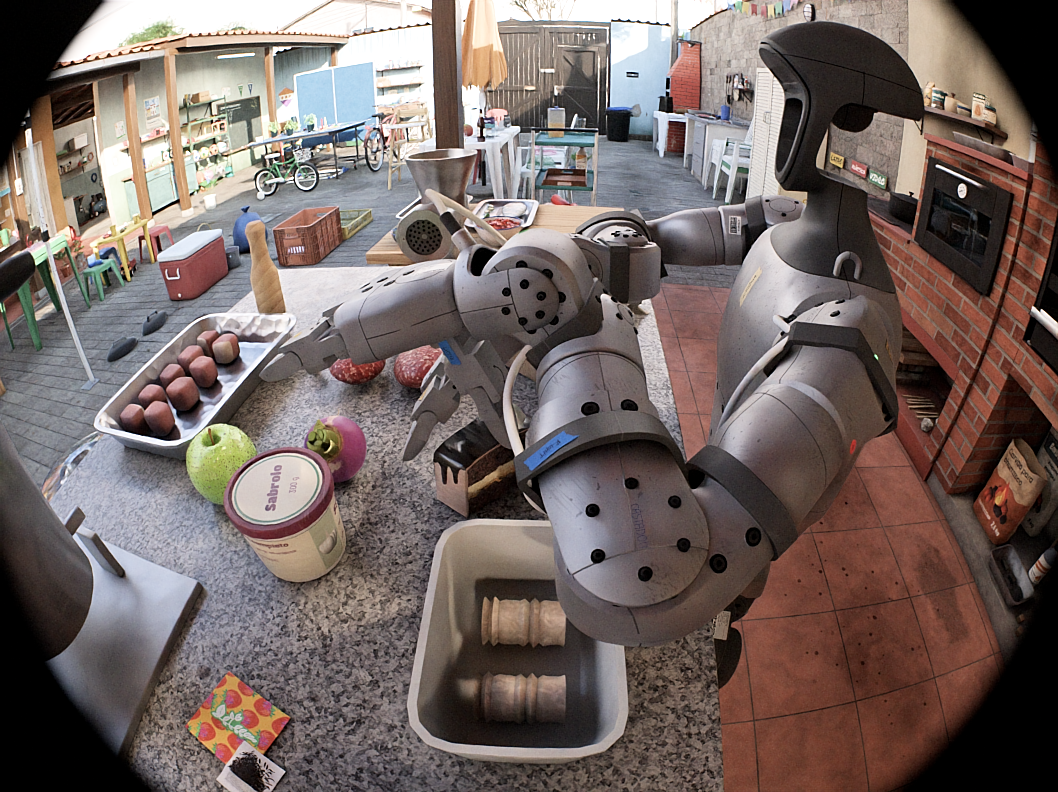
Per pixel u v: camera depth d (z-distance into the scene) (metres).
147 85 5.570
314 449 0.422
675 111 7.930
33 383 2.186
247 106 8.673
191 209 5.694
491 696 0.260
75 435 1.790
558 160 4.785
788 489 0.196
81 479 0.425
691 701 0.279
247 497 0.339
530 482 0.222
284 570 0.346
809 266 0.321
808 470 0.199
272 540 0.321
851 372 0.228
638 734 0.262
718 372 0.429
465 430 0.435
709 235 0.495
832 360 0.232
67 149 6.491
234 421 0.537
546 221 1.643
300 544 0.334
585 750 0.201
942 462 1.445
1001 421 1.183
